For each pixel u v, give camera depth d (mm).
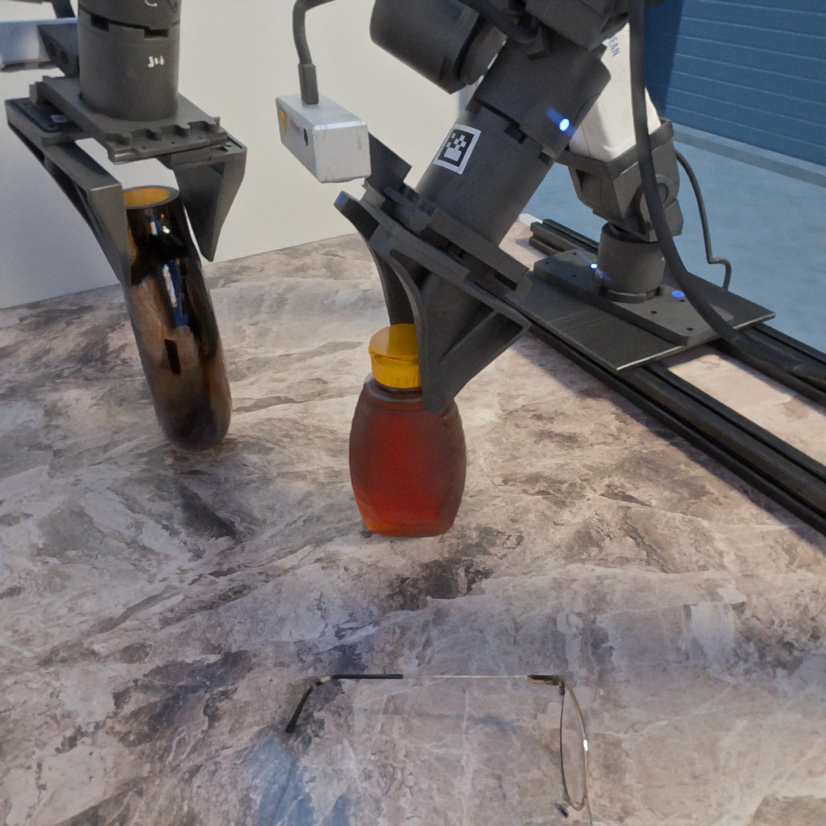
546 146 384
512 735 383
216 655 427
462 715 393
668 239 326
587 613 448
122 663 423
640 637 433
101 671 419
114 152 430
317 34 818
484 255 387
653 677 410
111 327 760
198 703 401
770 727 385
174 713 396
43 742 384
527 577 472
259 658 425
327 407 634
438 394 434
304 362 697
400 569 479
